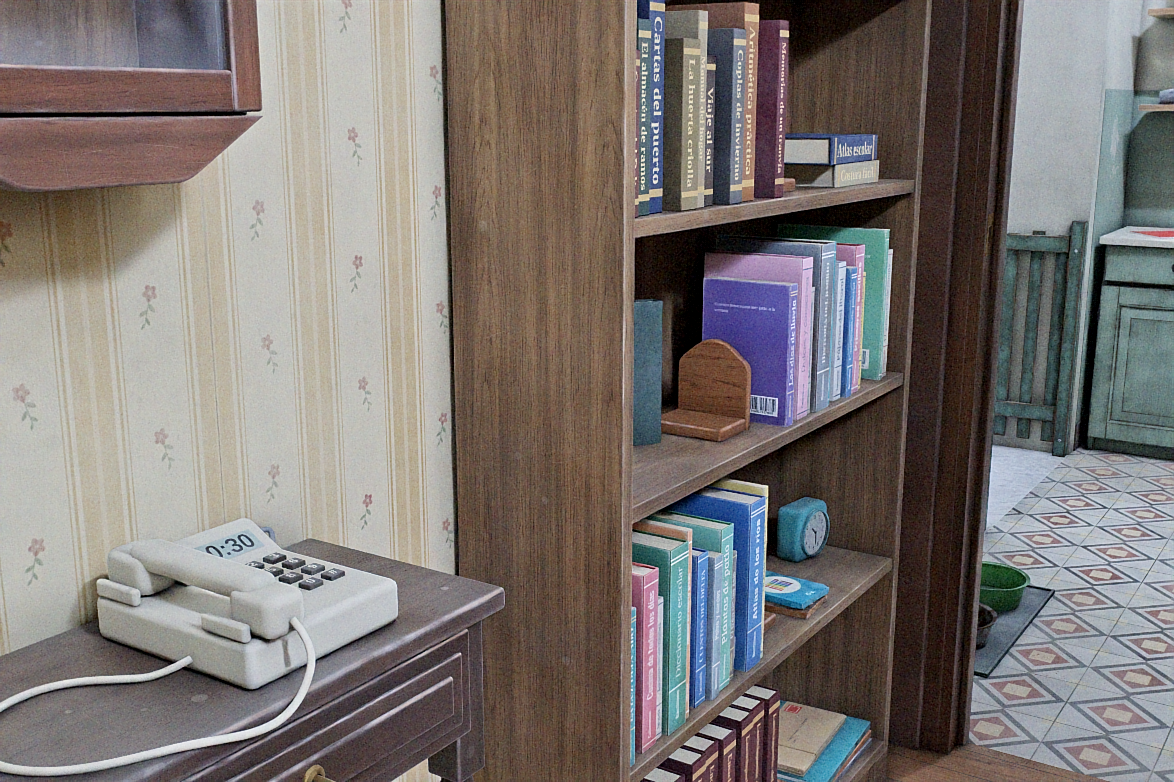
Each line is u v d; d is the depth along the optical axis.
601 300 1.346
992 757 2.375
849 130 2.089
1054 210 4.292
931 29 2.128
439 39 1.402
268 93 1.208
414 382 1.440
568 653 1.465
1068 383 4.336
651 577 1.493
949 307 2.217
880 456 2.168
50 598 1.077
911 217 2.059
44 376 1.046
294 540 1.312
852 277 1.895
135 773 0.848
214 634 0.977
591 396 1.377
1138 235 4.346
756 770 1.858
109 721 0.919
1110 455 4.422
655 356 1.647
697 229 1.908
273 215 1.232
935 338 2.225
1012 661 2.785
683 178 1.429
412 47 1.367
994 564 3.184
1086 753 2.390
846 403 1.915
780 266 1.766
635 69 1.292
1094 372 4.415
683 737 1.590
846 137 1.849
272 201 1.229
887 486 2.172
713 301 1.783
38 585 1.066
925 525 2.302
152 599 1.042
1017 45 2.130
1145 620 3.007
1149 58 4.539
